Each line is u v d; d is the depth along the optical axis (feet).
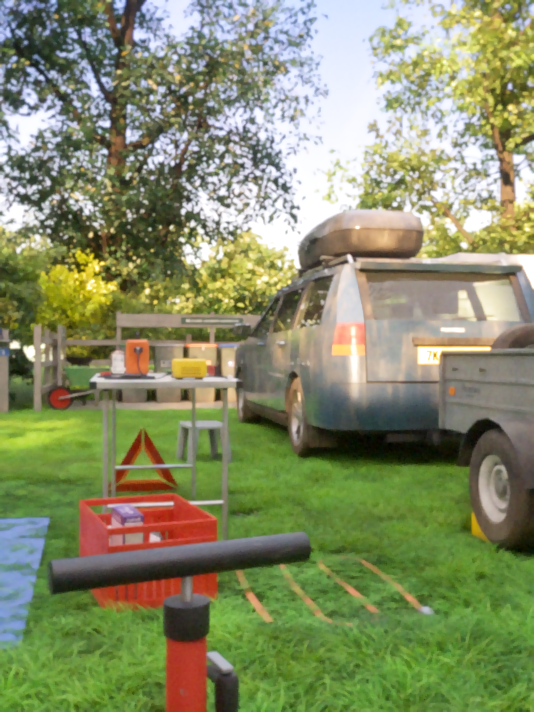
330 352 17.403
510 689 5.862
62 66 56.042
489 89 55.170
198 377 10.415
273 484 14.954
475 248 60.208
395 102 73.094
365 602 8.303
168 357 42.429
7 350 33.434
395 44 66.742
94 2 54.115
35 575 9.247
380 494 14.339
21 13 52.318
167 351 42.404
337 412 17.225
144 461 18.274
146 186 62.629
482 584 8.538
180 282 50.643
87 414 32.238
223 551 2.405
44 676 6.127
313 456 19.560
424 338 17.138
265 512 12.839
